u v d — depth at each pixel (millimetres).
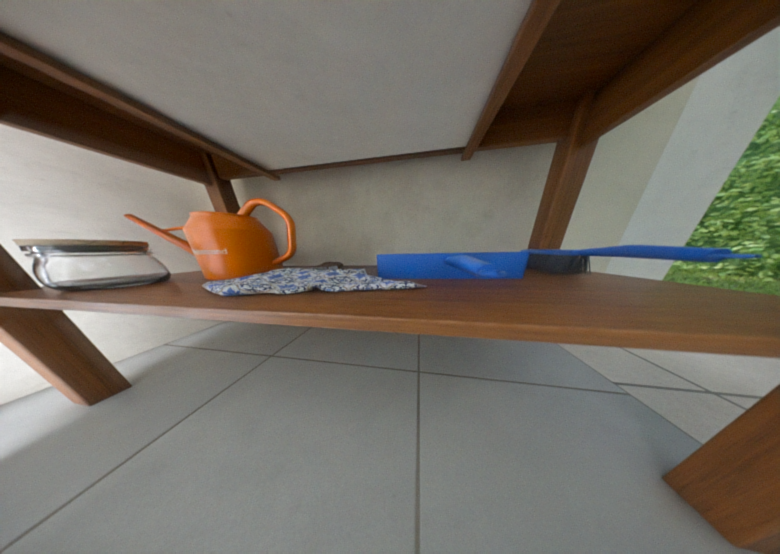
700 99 337
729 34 164
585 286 198
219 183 475
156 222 477
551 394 302
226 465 211
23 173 316
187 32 152
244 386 335
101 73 185
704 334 89
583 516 165
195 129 272
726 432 151
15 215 311
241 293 184
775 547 137
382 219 529
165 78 192
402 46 166
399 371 367
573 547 148
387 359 408
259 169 388
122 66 179
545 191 381
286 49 167
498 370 364
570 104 309
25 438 247
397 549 149
